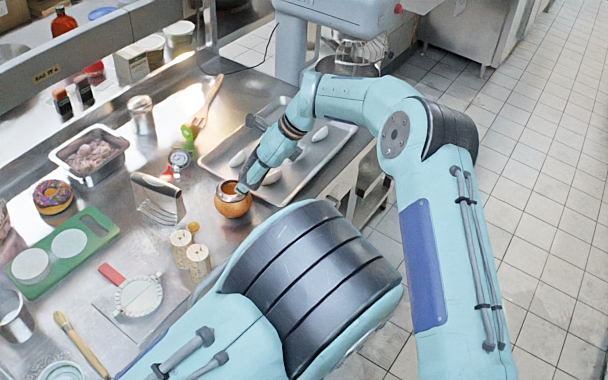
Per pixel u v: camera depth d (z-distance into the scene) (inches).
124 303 35.55
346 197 63.12
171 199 44.93
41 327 34.15
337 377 67.02
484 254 17.34
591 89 133.18
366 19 56.39
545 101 125.35
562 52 150.07
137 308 35.33
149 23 50.73
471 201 18.27
